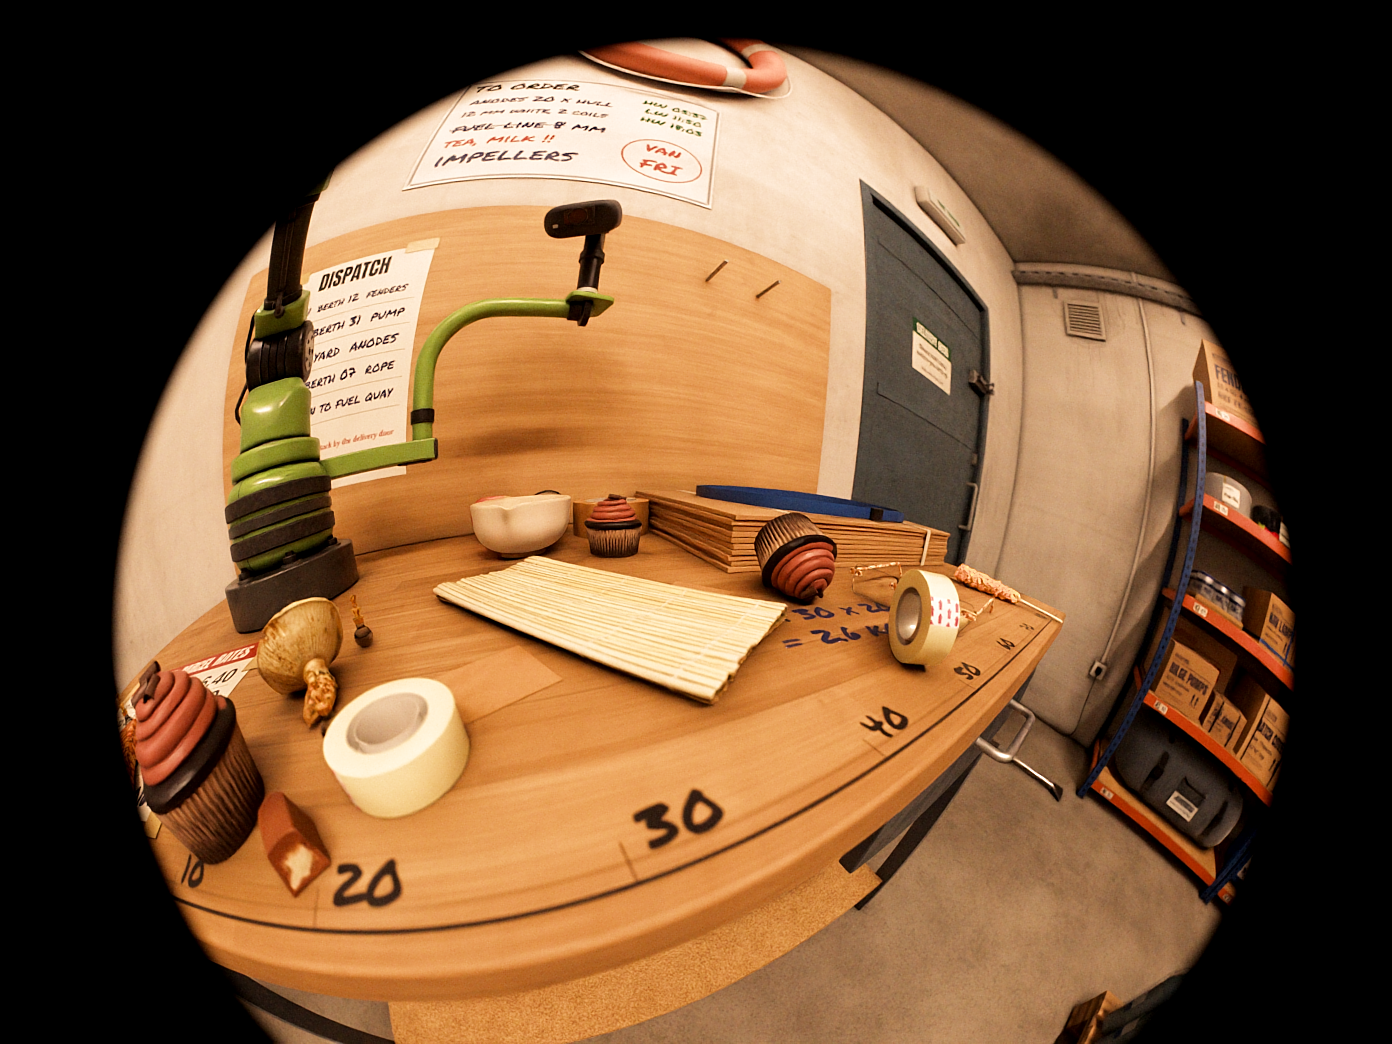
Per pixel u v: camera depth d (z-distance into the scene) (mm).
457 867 69
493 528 308
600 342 454
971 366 956
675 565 347
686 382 553
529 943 56
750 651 187
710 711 145
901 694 163
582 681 158
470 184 171
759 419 652
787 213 429
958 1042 312
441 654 166
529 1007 367
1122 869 525
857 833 107
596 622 193
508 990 55
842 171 369
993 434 1175
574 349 441
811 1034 442
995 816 975
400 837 70
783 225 447
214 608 181
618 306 432
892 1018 438
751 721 141
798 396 666
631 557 368
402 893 56
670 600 230
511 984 54
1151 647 822
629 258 389
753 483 712
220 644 120
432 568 318
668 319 480
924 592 168
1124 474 837
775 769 117
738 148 285
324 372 234
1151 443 610
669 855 85
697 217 386
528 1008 365
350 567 257
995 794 1075
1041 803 976
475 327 346
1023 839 847
